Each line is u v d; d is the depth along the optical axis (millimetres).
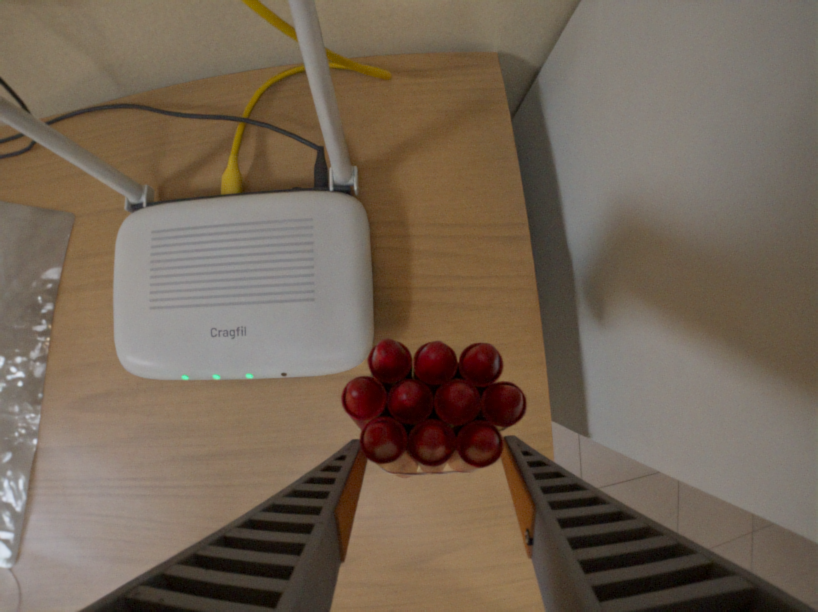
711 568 67
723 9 139
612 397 291
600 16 234
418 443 107
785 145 126
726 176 162
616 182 258
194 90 294
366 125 300
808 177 119
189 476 271
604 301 293
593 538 85
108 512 263
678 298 209
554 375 402
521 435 290
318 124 298
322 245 261
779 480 139
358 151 298
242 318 254
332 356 257
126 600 62
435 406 117
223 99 295
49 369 268
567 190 332
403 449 113
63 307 273
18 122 147
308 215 262
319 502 105
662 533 80
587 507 96
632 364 262
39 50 229
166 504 268
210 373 252
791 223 130
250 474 275
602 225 284
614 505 95
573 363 356
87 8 207
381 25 286
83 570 256
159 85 306
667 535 79
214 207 259
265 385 281
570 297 351
